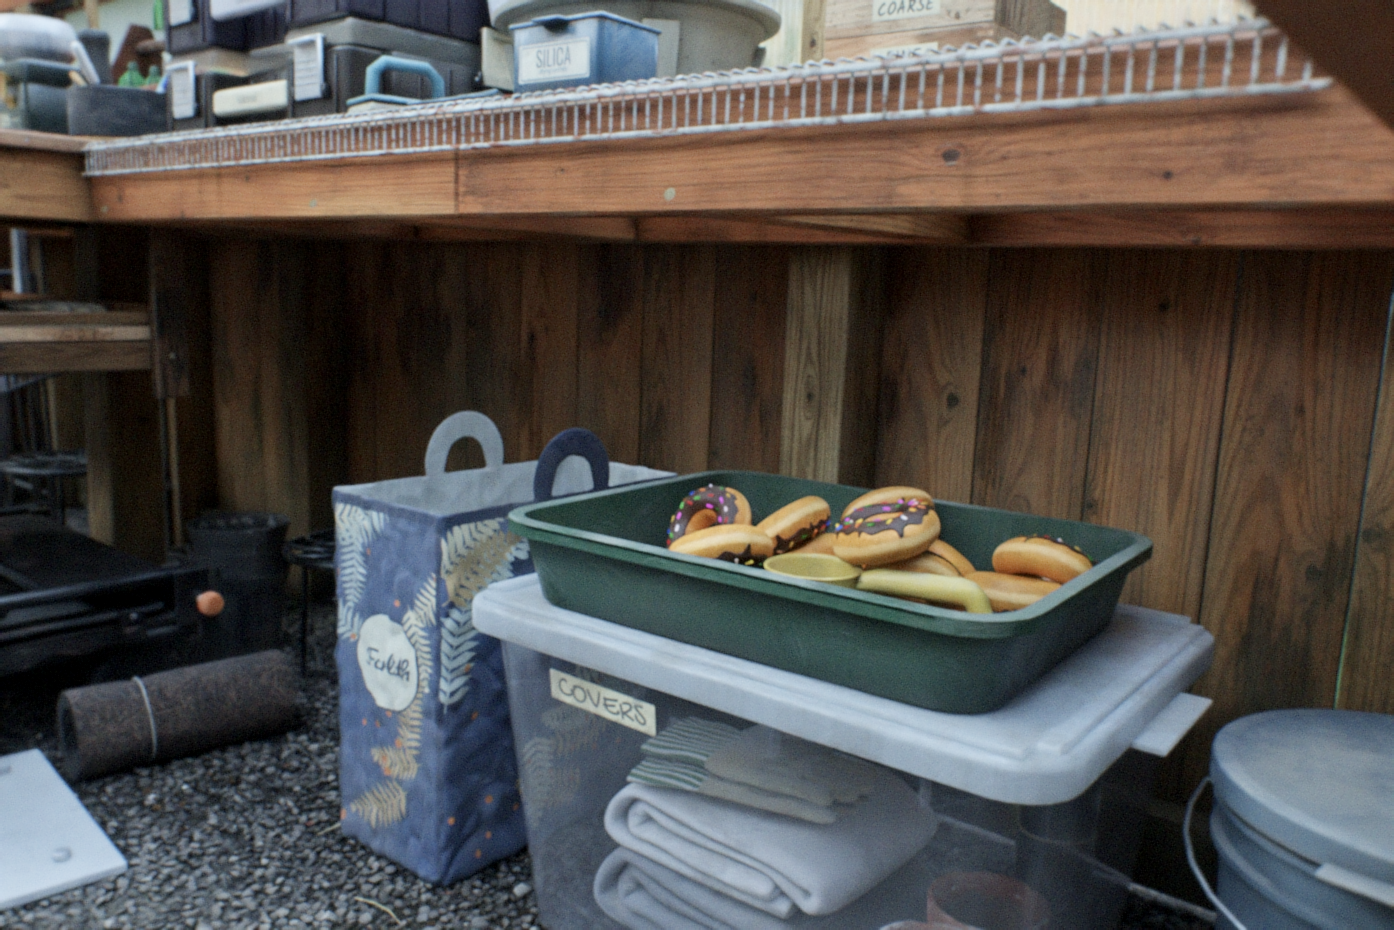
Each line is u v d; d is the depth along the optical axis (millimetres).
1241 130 578
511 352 1849
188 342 2439
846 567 997
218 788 1402
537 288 1792
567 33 898
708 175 803
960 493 1356
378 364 2091
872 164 717
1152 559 1217
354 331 2129
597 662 953
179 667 1812
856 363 1360
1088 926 956
